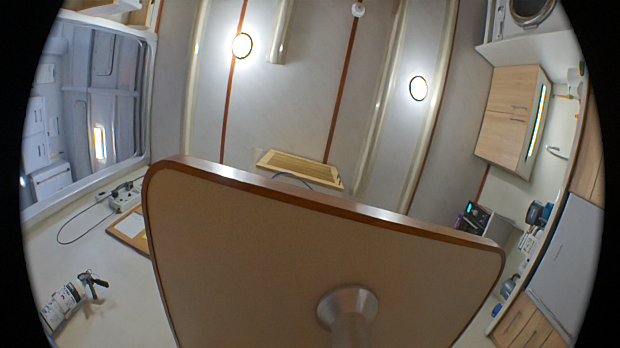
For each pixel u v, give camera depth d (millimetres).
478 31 1126
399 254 326
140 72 1182
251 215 301
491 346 699
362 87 1354
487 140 1310
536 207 771
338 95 1369
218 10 1146
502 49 922
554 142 764
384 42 1239
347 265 331
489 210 1289
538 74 745
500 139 1157
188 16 1138
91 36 1000
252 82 1341
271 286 348
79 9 388
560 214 507
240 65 1297
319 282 343
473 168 1534
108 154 1478
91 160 1451
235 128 1448
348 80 1340
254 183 283
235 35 1221
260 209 297
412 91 1334
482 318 903
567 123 633
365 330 296
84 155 1444
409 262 332
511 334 619
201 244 321
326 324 347
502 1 798
